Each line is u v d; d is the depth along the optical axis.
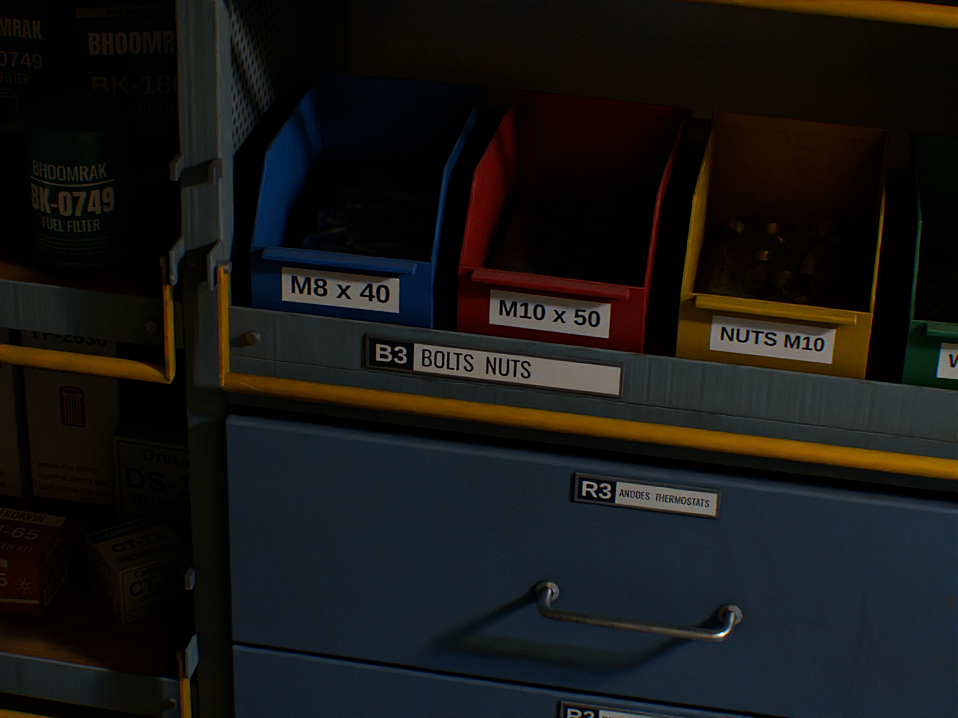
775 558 1.754
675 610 1.795
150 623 2.052
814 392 1.699
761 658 1.801
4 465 2.197
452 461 1.770
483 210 1.790
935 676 1.777
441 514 1.795
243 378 1.765
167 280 1.735
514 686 1.864
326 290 1.757
